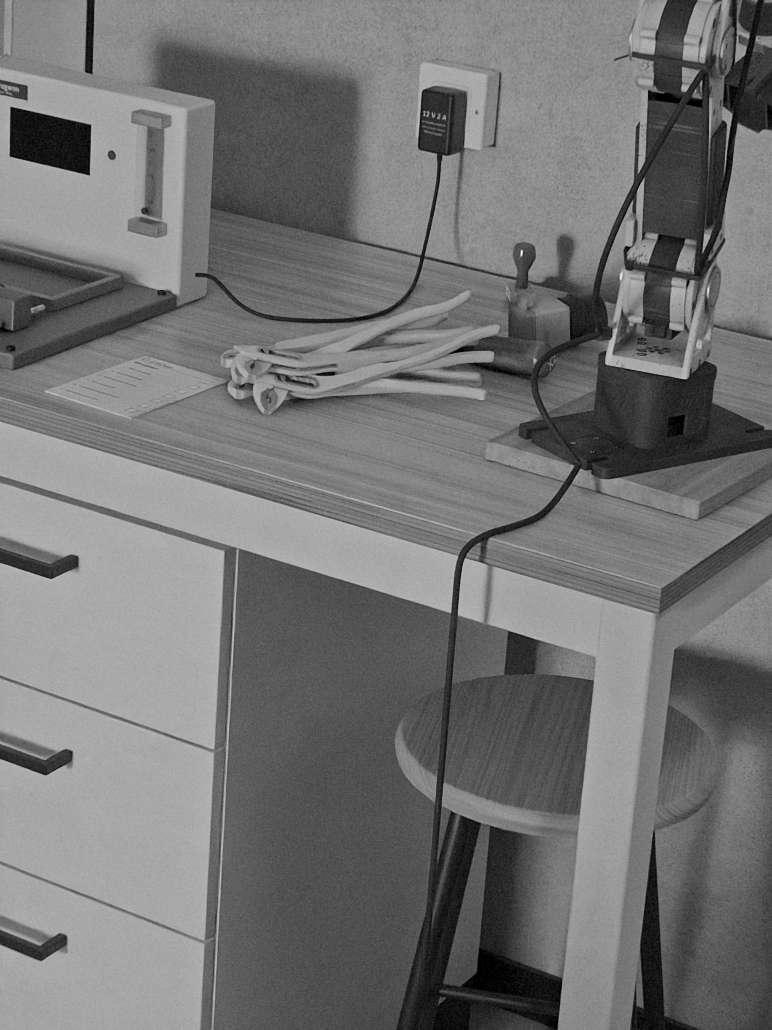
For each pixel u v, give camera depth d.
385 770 2.902
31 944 2.734
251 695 2.618
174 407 2.558
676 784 2.617
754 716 3.031
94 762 2.672
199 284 2.864
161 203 2.813
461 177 3.038
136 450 2.484
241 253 3.044
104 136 2.828
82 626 2.631
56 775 2.704
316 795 2.782
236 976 2.730
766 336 2.896
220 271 2.975
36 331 2.689
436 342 2.628
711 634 3.031
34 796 2.728
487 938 3.313
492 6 2.959
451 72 2.969
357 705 2.811
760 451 2.499
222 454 2.451
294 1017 2.861
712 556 2.313
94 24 3.245
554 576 2.284
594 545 2.308
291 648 2.663
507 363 2.702
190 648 2.568
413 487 2.406
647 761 2.314
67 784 2.699
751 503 2.426
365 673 2.808
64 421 2.519
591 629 2.294
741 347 2.847
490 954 3.309
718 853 3.106
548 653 3.152
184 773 2.615
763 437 2.505
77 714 2.667
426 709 2.734
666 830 3.134
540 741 2.684
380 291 2.946
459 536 2.323
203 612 2.547
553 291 2.989
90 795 2.687
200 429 2.507
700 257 2.391
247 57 3.144
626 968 2.391
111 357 2.681
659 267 2.428
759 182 2.851
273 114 3.147
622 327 2.484
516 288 2.927
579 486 2.434
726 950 3.136
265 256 3.040
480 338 2.632
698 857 3.121
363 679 2.808
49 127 2.861
